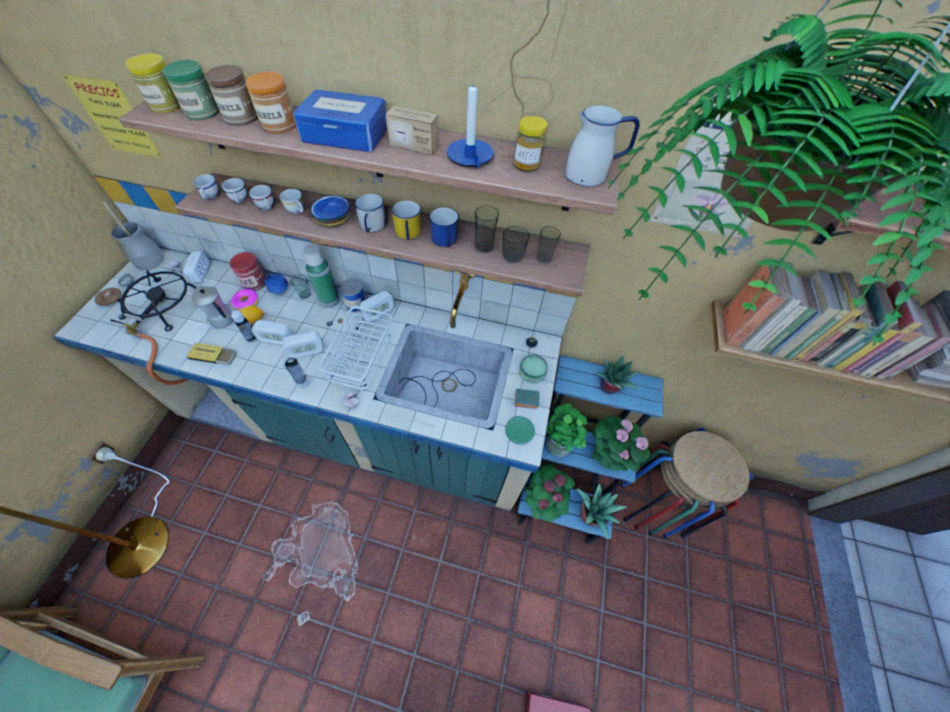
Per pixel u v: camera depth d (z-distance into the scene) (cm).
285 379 153.1
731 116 47.3
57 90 133.8
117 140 144.6
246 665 178.9
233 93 103.4
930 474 161.4
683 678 178.8
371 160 101.5
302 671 178.1
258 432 216.9
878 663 182.5
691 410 184.2
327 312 171.0
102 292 173.4
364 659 180.9
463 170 99.8
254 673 177.4
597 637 186.7
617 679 178.3
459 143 104.7
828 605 194.8
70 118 142.2
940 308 105.3
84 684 142.0
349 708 171.6
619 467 161.6
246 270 166.8
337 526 211.1
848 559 206.0
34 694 140.3
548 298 150.2
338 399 148.9
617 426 164.7
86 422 185.8
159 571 198.3
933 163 39.7
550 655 182.7
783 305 106.1
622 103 94.1
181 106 108.8
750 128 43.7
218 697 172.7
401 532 210.0
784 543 209.8
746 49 80.6
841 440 172.6
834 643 186.5
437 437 141.5
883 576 201.9
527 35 88.5
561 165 101.7
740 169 51.0
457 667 179.9
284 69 108.5
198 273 176.4
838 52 44.6
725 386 164.6
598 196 95.0
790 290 104.2
